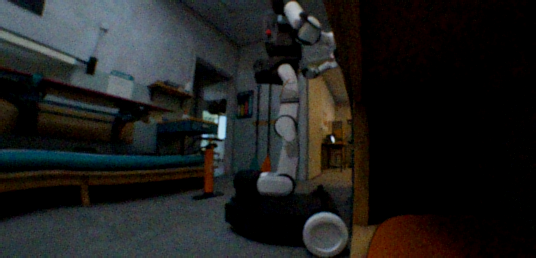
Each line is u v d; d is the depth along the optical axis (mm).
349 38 284
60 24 1010
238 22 2887
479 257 188
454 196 518
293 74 994
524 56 278
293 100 1011
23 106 722
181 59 2410
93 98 1035
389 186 637
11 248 430
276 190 933
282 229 783
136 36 1760
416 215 467
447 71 485
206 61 2863
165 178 1495
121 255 510
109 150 1548
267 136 3140
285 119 961
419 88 614
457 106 541
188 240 771
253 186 980
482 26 248
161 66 2125
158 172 1401
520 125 327
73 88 811
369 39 392
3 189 561
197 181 2082
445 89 566
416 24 311
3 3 853
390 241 336
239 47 3678
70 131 1143
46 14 955
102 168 992
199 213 1164
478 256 191
